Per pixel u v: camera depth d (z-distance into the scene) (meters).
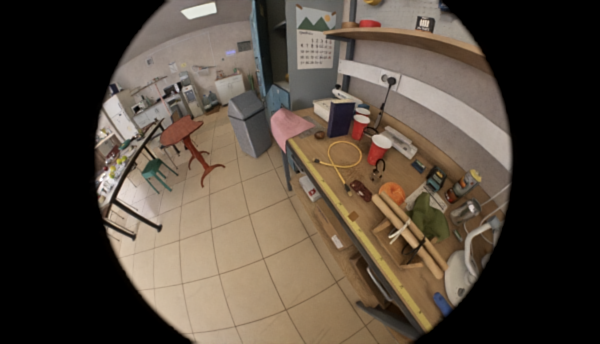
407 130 0.560
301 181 1.138
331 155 0.523
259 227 1.091
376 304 0.490
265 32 0.650
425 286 0.169
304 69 0.749
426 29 0.198
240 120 1.299
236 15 1.710
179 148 1.983
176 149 1.817
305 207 1.041
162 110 2.147
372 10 0.381
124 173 0.586
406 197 0.370
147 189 1.256
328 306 0.628
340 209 0.360
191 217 1.084
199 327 0.378
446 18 0.154
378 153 0.425
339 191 0.404
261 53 0.615
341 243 0.680
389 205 0.277
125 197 1.064
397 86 0.455
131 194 1.133
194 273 0.702
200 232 0.987
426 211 0.272
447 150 0.404
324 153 0.531
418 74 0.408
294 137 0.612
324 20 0.550
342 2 0.482
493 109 0.165
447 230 0.233
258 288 0.718
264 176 1.519
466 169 0.328
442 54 0.256
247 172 1.562
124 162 0.618
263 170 1.586
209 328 0.400
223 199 1.279
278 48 0.869
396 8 0.286
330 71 0.838
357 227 0.318
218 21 1.735
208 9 1.057
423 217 0.243
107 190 0.395
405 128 0.567
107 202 0.342
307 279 0.787
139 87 1.610
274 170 1.586
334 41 0.680
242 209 1.211
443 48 0.196
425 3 0.177
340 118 0.541
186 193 1.293
